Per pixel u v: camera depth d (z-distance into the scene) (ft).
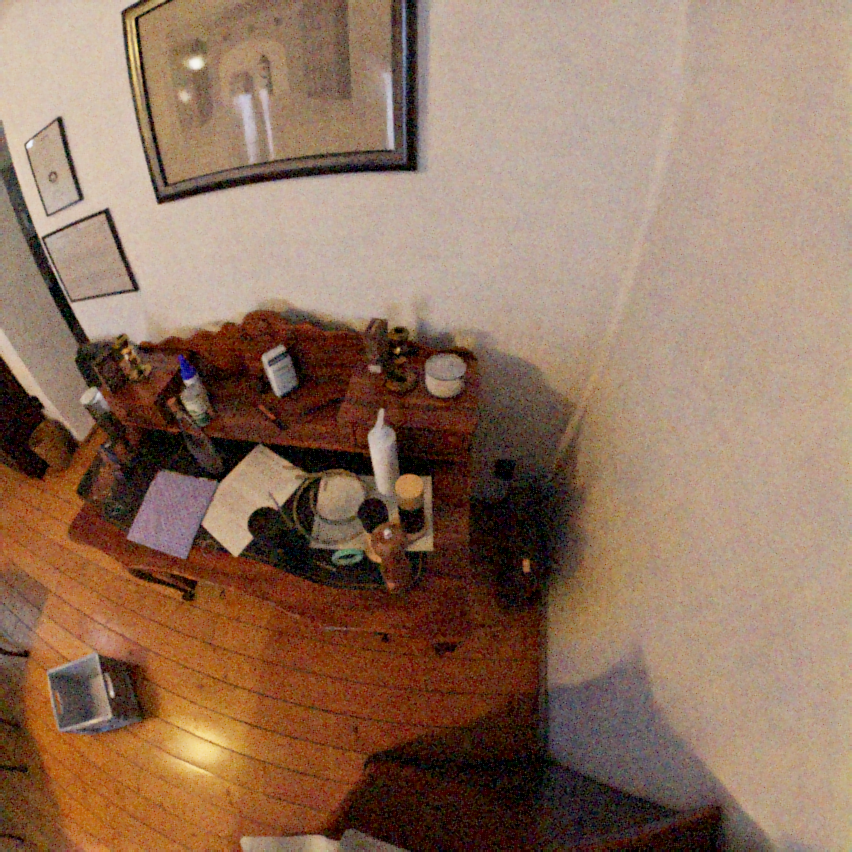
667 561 1.963
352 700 3.637
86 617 3.745
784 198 0.964
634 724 1.717
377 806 1.386
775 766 0.543
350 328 3.467
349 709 3.551
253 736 3.134
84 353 3.526
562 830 0.992
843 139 0.501
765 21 0.530
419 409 2.814
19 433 4.810
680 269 1.997
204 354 3.470
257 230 2.726
